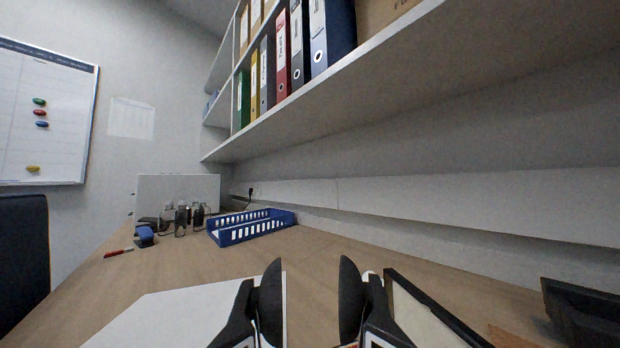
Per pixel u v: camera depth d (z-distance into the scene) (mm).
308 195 695
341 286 74
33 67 833
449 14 189
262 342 206
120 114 1053
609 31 220
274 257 440
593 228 234
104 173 981
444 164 398
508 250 318
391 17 338
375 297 69
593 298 198
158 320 245
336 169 647
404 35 216
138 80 1132
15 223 325
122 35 1094
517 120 319
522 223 280
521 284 293
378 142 525
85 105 945
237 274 364
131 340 214
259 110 574
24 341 220
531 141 305
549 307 221
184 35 1369
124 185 1037
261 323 70
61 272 845
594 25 210
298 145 841
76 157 905
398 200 429
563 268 264
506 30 213
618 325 169
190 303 277
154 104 1183
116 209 1003
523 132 313
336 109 436
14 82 792
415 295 164
